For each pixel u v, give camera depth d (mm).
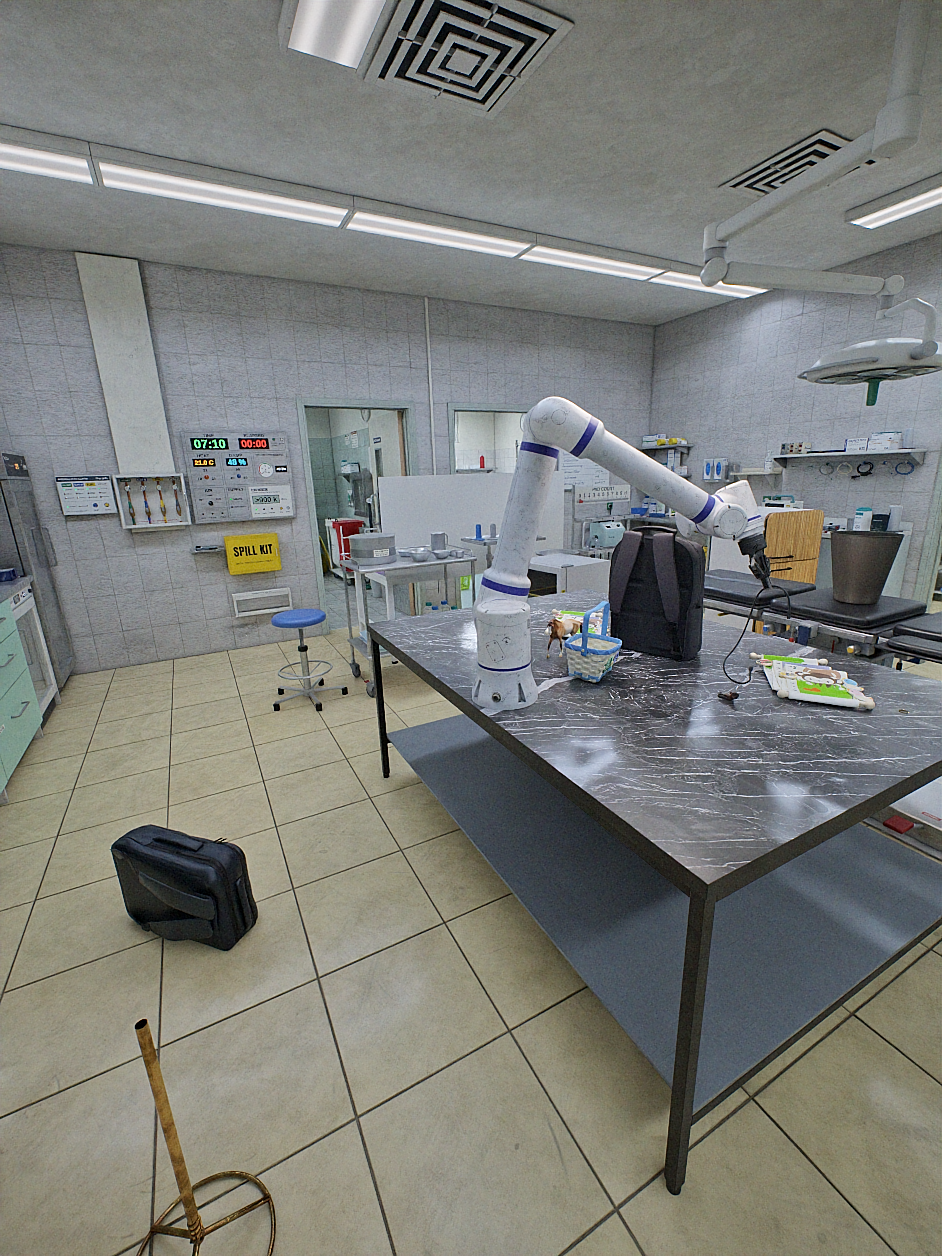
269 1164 1190
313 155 2696
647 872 1696
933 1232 1053
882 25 2001
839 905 1547
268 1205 1122
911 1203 1095
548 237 3698
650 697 1601
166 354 4102
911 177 3089
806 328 4737
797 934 1456
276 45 2004
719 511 1514
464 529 4337
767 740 1331
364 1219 1097
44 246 3623
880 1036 1417
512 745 1408
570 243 3784
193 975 1650
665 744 1327
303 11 1783
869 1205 1094
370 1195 1133
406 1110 1282
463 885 1976
